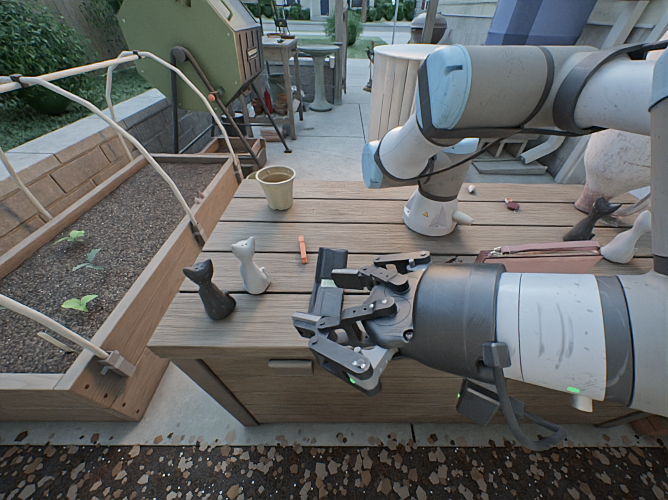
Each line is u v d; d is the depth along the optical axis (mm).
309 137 2476
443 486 678
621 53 209
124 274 841
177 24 1190
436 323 148
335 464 704
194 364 435
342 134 2552
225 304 404
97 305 754
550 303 124
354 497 659
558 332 118
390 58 1467
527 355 126
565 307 120
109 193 1206
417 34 3878
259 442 739
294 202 671
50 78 746
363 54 6873
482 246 560
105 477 678
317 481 678
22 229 964
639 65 194
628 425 787
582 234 539
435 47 1737
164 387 840
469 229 602
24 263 874
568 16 1494
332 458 716
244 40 1364
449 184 510
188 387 841
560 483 687
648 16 1380
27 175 974
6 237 920
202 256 521
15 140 2256
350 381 171
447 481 685
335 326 199
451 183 508
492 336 130
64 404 638
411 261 236
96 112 729
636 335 103
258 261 514
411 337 163
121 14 1166
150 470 690
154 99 1685
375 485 674
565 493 670
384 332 174
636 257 550
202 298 388
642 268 520
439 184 514
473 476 691
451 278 156
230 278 481
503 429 773
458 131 262
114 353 648
